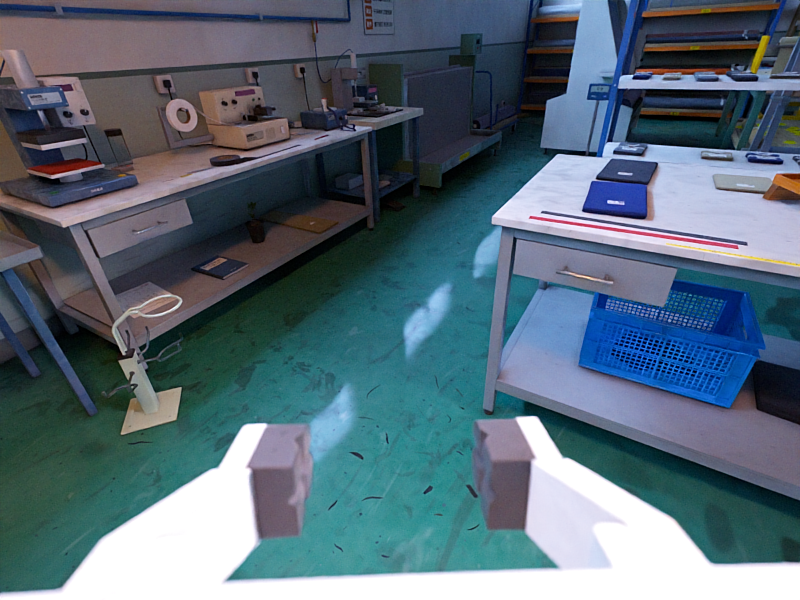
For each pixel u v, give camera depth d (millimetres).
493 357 1517
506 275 1329
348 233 3296
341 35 3493
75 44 1996
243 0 2669
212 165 2115
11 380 1936
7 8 1750
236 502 79
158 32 2289
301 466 90
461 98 4864
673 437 1322
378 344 2081
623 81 2456
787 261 942
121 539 65
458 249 2991
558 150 5440
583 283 1214
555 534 81
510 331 2142
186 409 1747
